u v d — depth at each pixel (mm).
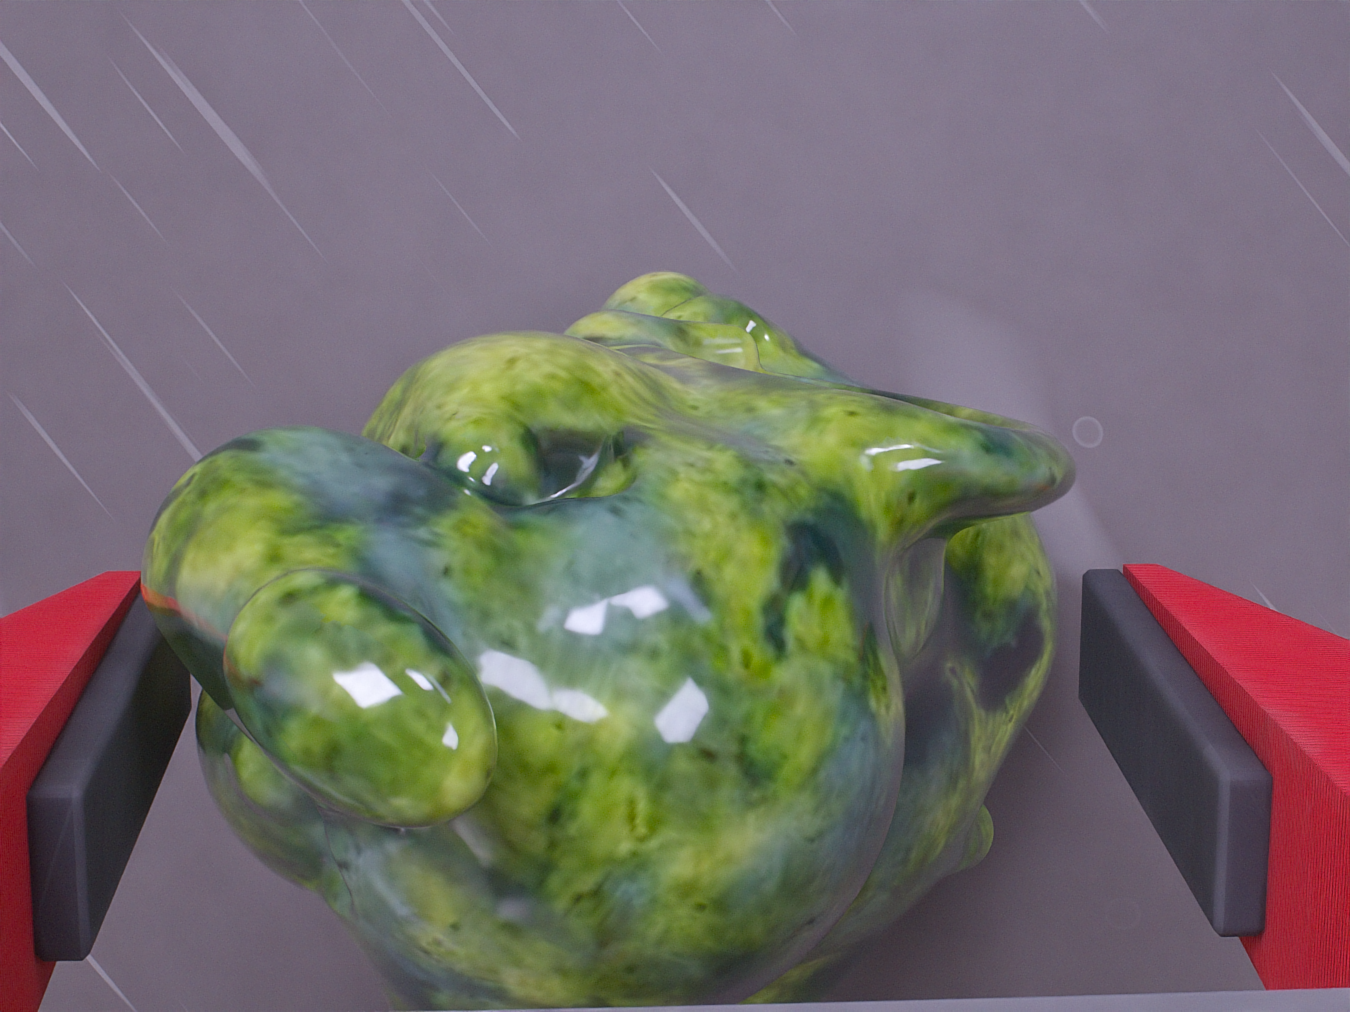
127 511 171
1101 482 169
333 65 169
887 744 129
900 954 171
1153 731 126
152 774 126
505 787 119
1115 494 169
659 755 120
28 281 170
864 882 133
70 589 133
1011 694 157
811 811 125
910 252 168
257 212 170
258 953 172
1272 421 168
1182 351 168
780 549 126
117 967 173
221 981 173
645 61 168
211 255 170
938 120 168
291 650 110
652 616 121
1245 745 116
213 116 169
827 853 126
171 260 170
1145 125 167
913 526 134
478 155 169
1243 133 167
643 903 122
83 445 171
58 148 170
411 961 126
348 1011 172
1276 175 167
